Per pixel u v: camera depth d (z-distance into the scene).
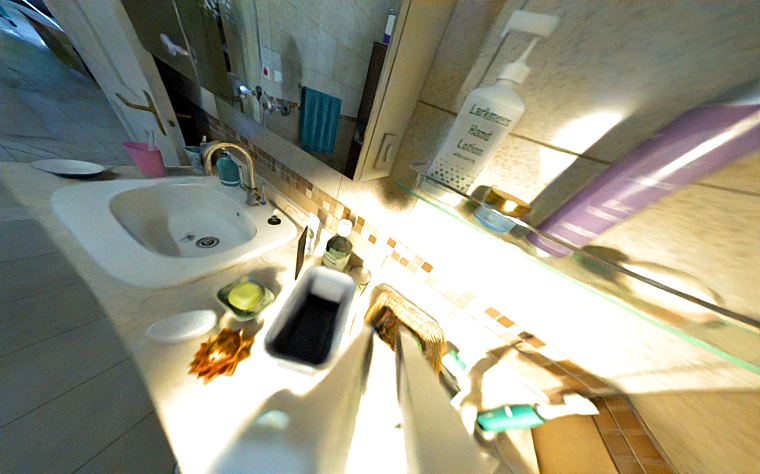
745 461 0.290
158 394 0.329
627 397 0.381
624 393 0.383
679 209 0.273
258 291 0.457
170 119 0.806
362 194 0.552
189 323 0.388
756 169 0.245
